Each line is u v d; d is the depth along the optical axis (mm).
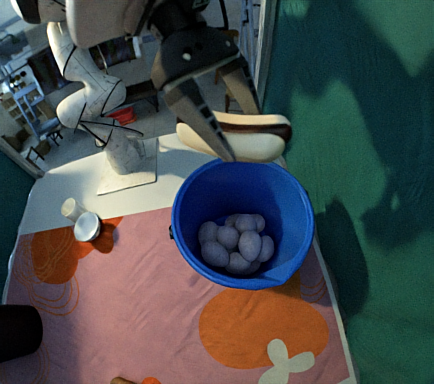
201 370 343
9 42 1063
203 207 452
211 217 536
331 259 449
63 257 521
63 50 285
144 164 718
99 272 497
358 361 287
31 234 572
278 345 368
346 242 375
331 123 365
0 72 1184
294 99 493
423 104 139
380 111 221
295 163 600
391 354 193
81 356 340
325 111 371
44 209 643
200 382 323
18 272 473
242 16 1407
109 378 313
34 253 524
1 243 473
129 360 352
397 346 187
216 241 448
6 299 404
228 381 322
